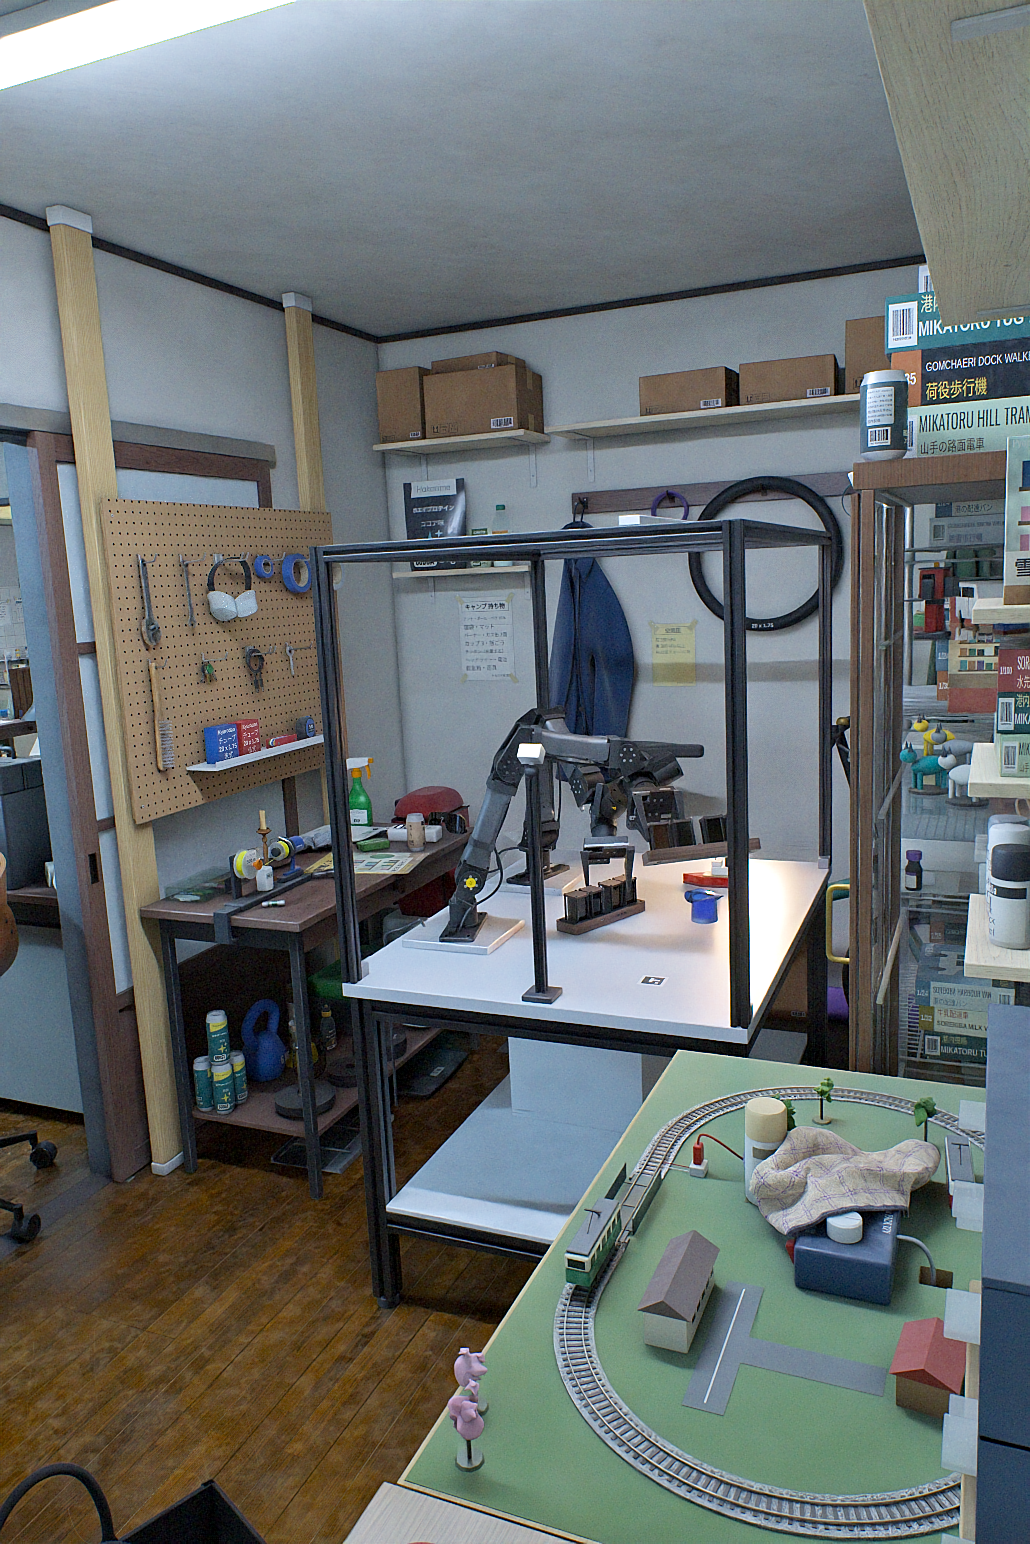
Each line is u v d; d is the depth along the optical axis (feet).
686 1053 5.950
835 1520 2.976
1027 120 2.597
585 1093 8.271
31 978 10.161
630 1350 3.696
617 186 8.322
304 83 6.379
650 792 7.591
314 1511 5.916
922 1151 4.450
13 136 6.911
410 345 12.861
